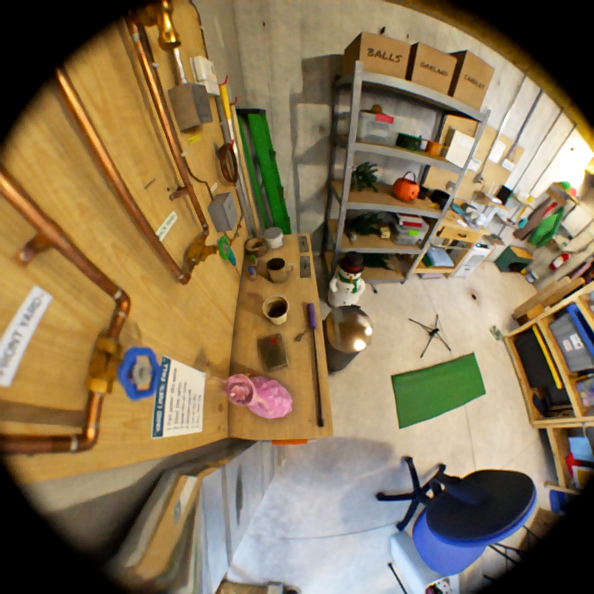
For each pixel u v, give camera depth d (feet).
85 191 0.328
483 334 4.753
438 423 3.471
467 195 4.042
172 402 0.846
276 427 1.562
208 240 1.555
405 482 2.733
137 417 0.554
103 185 0.403
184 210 1.104
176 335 1.028
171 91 0.544
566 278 2.395
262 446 1.904
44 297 0.230
